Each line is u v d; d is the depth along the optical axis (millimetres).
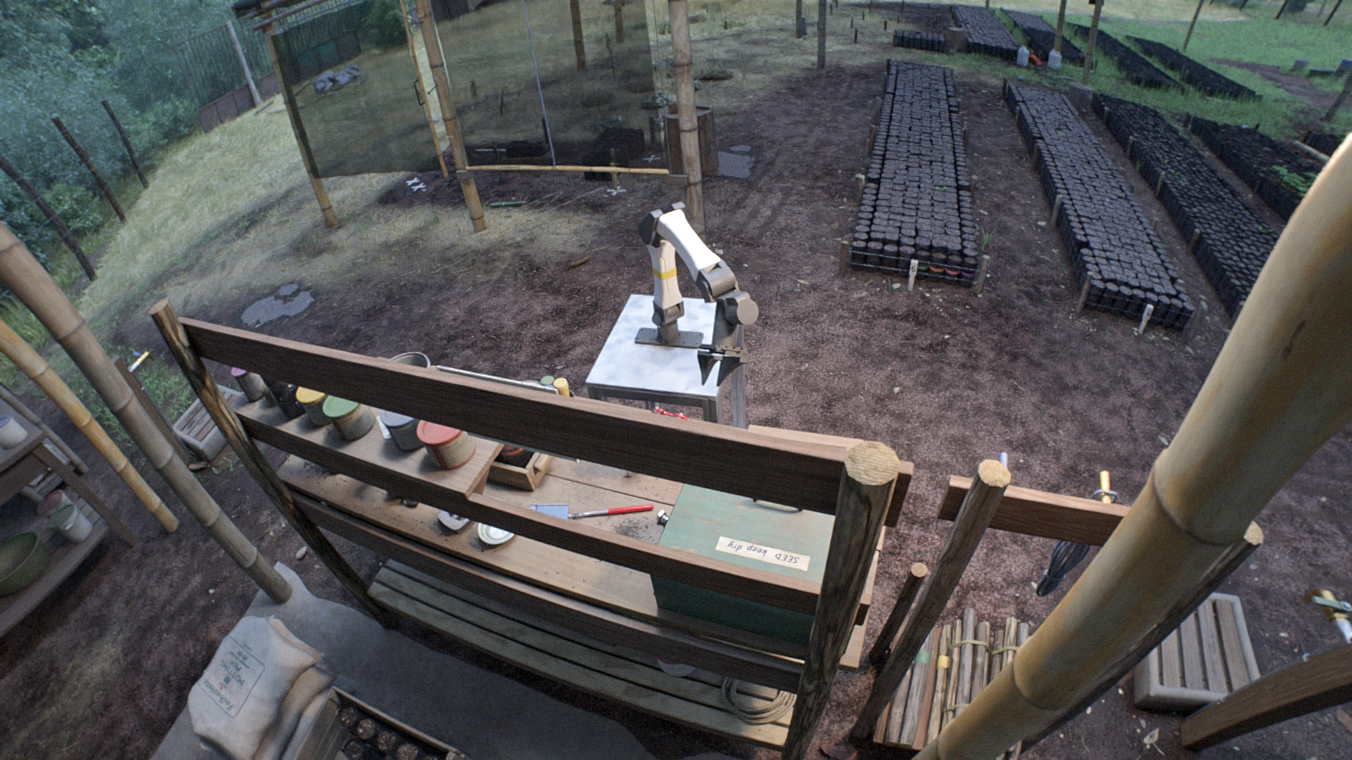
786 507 1164
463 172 3836
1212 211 3531
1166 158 4310
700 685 1582
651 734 1708
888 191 3743
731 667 1175
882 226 3408
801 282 3365
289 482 1525
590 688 1605
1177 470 347
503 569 1295
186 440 2716
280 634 1609
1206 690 1366
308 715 1635
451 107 3592
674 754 1655
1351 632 952
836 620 826
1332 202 207
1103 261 3041
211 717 1320
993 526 904
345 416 1173
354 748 1375
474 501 1103
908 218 3469
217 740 1285
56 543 2092
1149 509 381
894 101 5222
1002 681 633
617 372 1736
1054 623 525
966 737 723
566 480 1460
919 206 3585
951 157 4150
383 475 1185
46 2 18894
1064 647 501
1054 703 550
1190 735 1326
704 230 3661
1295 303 231
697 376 1693
